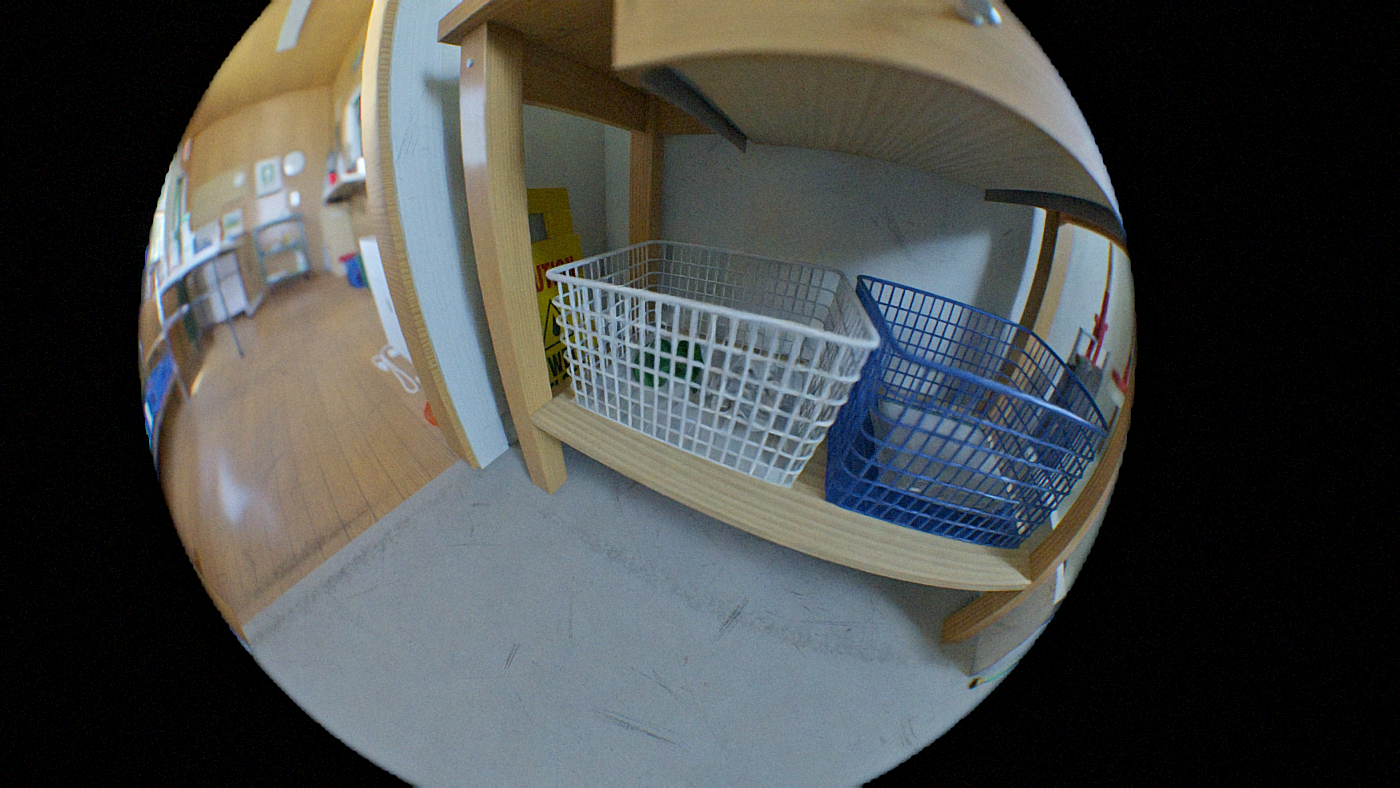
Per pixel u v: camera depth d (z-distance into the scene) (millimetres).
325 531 404
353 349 1118
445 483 597
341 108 1814
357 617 277
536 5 205
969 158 195
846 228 546
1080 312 226
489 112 277
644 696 270
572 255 702
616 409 500
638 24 148
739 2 114
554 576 446
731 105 273
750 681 278
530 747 172
